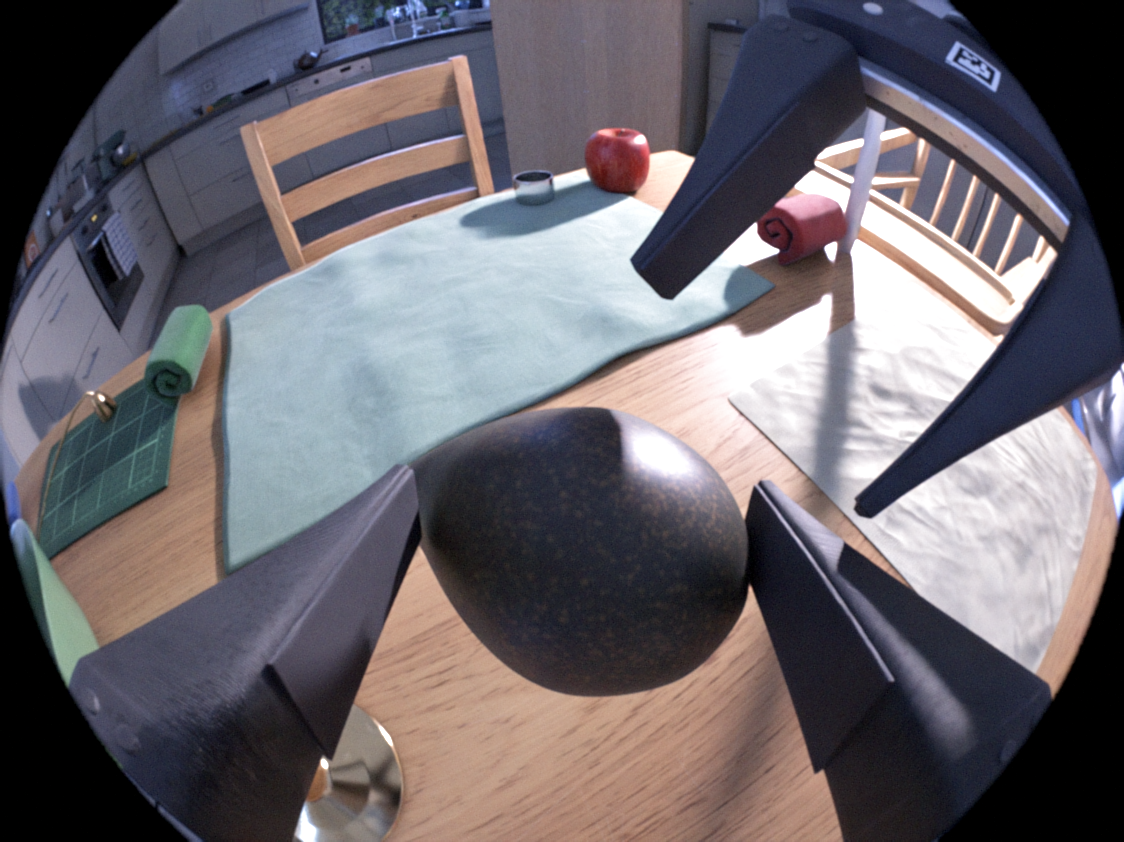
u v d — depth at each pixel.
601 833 0.135
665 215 0.098
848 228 0.373
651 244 0.099
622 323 0.319
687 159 0.567
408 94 0.615
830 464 0.240
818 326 0.320
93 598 0.194
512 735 0.166
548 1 1.331
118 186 1.461
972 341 0.302
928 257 0.405
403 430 0.272
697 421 0.269
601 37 1.412
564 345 0.317
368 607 0.071
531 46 1.506
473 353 0.319
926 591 0.182
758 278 0.358
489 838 0.134
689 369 0.297
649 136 1.693
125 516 0.243
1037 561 0.172
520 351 0.316
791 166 0.097
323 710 0.052
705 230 0.101
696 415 0.272
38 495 0.255
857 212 0.356
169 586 0.209
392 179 0.700
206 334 0.333
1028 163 0.051
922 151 0.601
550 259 0.395
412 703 0.175
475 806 0.144
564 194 0.491
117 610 0.192
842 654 0.053
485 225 0.448
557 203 0.476
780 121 0.084
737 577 0.079
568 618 0.075
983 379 0.055
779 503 0.085
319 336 0.351
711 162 0.092
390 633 0.197
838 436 0.252
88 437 0.299
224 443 0.279
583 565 0.075
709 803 0.139
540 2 1.341
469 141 0.695
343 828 0.127
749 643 0.183
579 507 0.078
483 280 0.381
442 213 0.481
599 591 0.074
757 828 0.127
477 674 0.184
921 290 0.351
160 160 1.871
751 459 0.248
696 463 0.089
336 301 0.383
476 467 0.094
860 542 0.208
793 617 0.069
